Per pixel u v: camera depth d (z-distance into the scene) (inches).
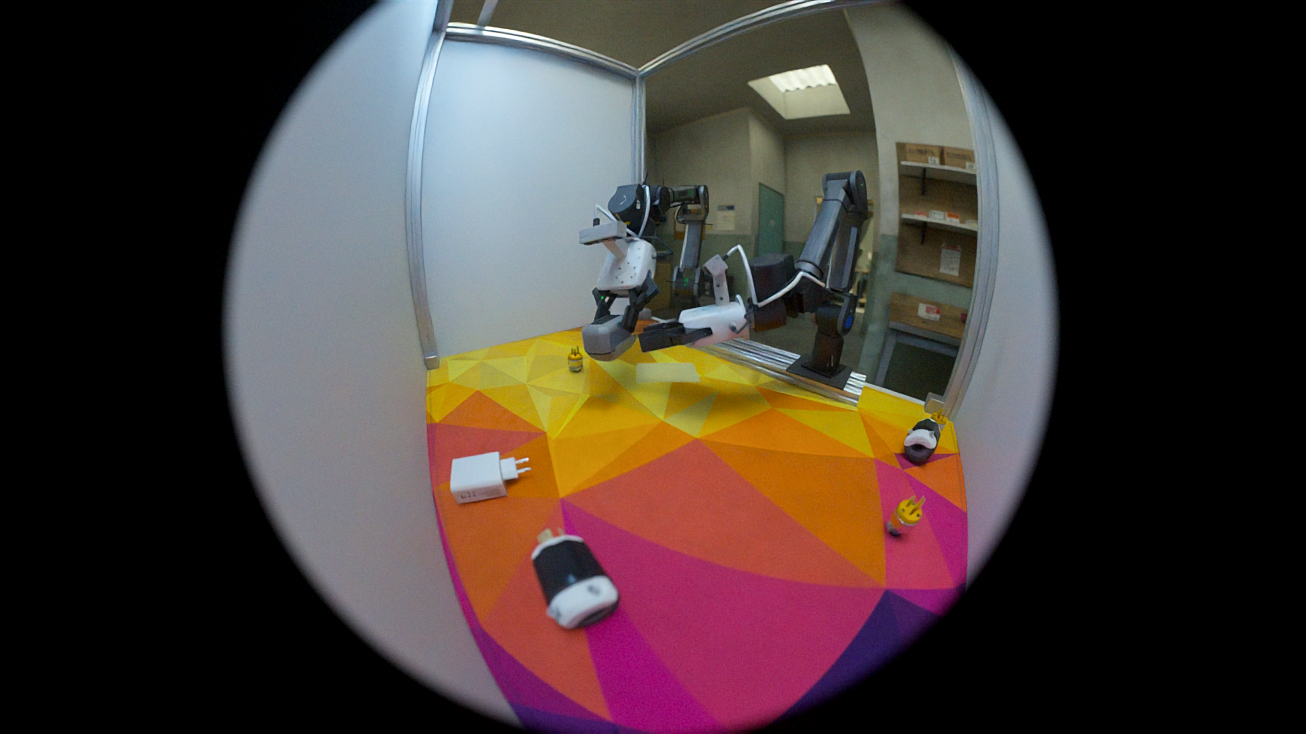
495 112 22.91
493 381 22.19
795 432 15.57
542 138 27.64
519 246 29.93
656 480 12.68
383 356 9.08
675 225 173.88
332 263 4.57
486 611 5.28
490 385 21.47
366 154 6.45
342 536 2.08
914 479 9.22
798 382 21.23
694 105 118.91
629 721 2.18
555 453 14.38
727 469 13.17
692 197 27.39
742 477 12.49
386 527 3.95
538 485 11.93
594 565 6.68
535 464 13.36
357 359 5.95
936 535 5.47
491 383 21.81
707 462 13.81
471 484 9.97
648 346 17.08
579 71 27.04
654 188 20.47
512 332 31.84
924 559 4.79
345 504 2.72
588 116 30.33
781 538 8.60
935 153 27.00
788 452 13.88
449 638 2.98
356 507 3.08
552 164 29.57
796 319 164.97
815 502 10.06
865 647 2.77
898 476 9.89
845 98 77.85
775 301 15.27
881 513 8.15
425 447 12.48
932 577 3.78
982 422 7.62
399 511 5.25
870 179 110.44
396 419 8.72
